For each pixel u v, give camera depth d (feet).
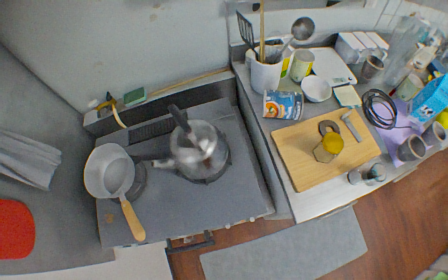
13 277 0.650
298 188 1.597
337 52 2.292
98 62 1.707
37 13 0.899
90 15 1.211
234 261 3.769
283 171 1.720
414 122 1.812
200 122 1.649
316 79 1.976
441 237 3.274
